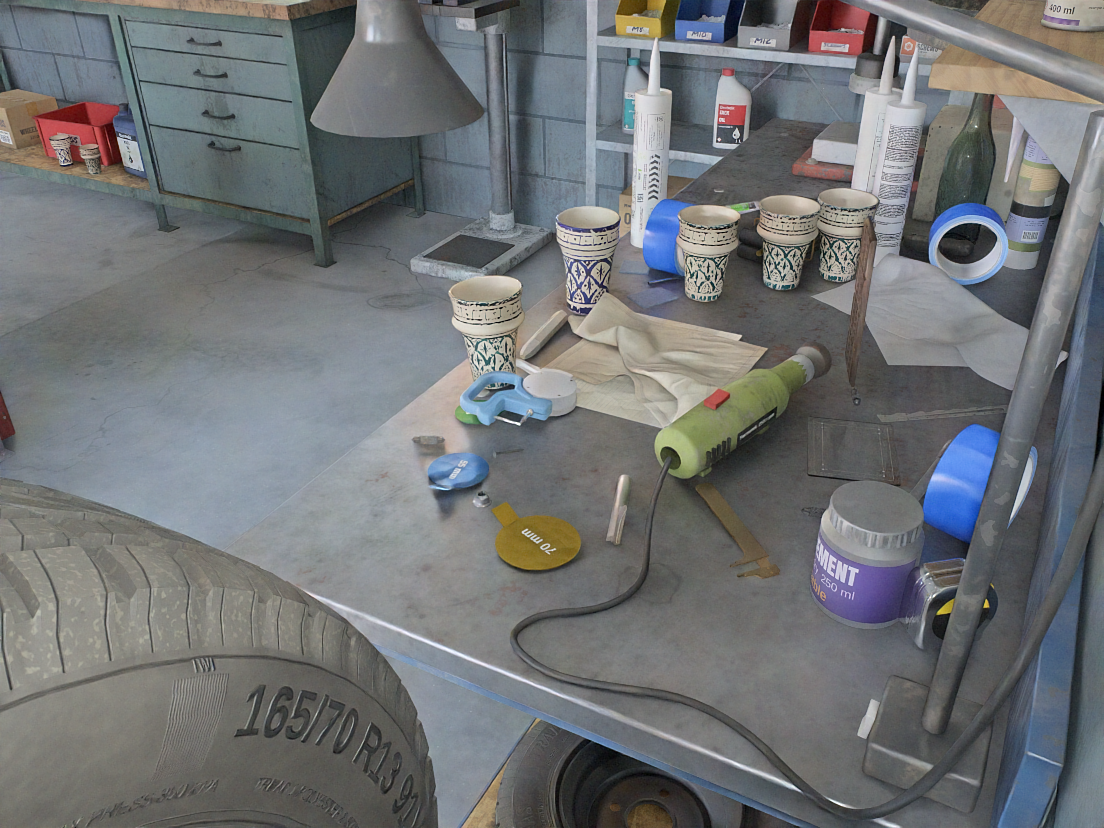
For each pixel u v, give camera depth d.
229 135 3.459
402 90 0.725
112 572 0.276
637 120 1.320
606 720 0.678
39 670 0.238
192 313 3.207
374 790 0.390
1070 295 0.456
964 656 0.581
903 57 2.652
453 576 0.797
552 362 1.107
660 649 0.725
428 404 1.034
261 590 0.327
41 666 0.238
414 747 0.428
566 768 1.284
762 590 0.779
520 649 0.718
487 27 3.200
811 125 1.961
